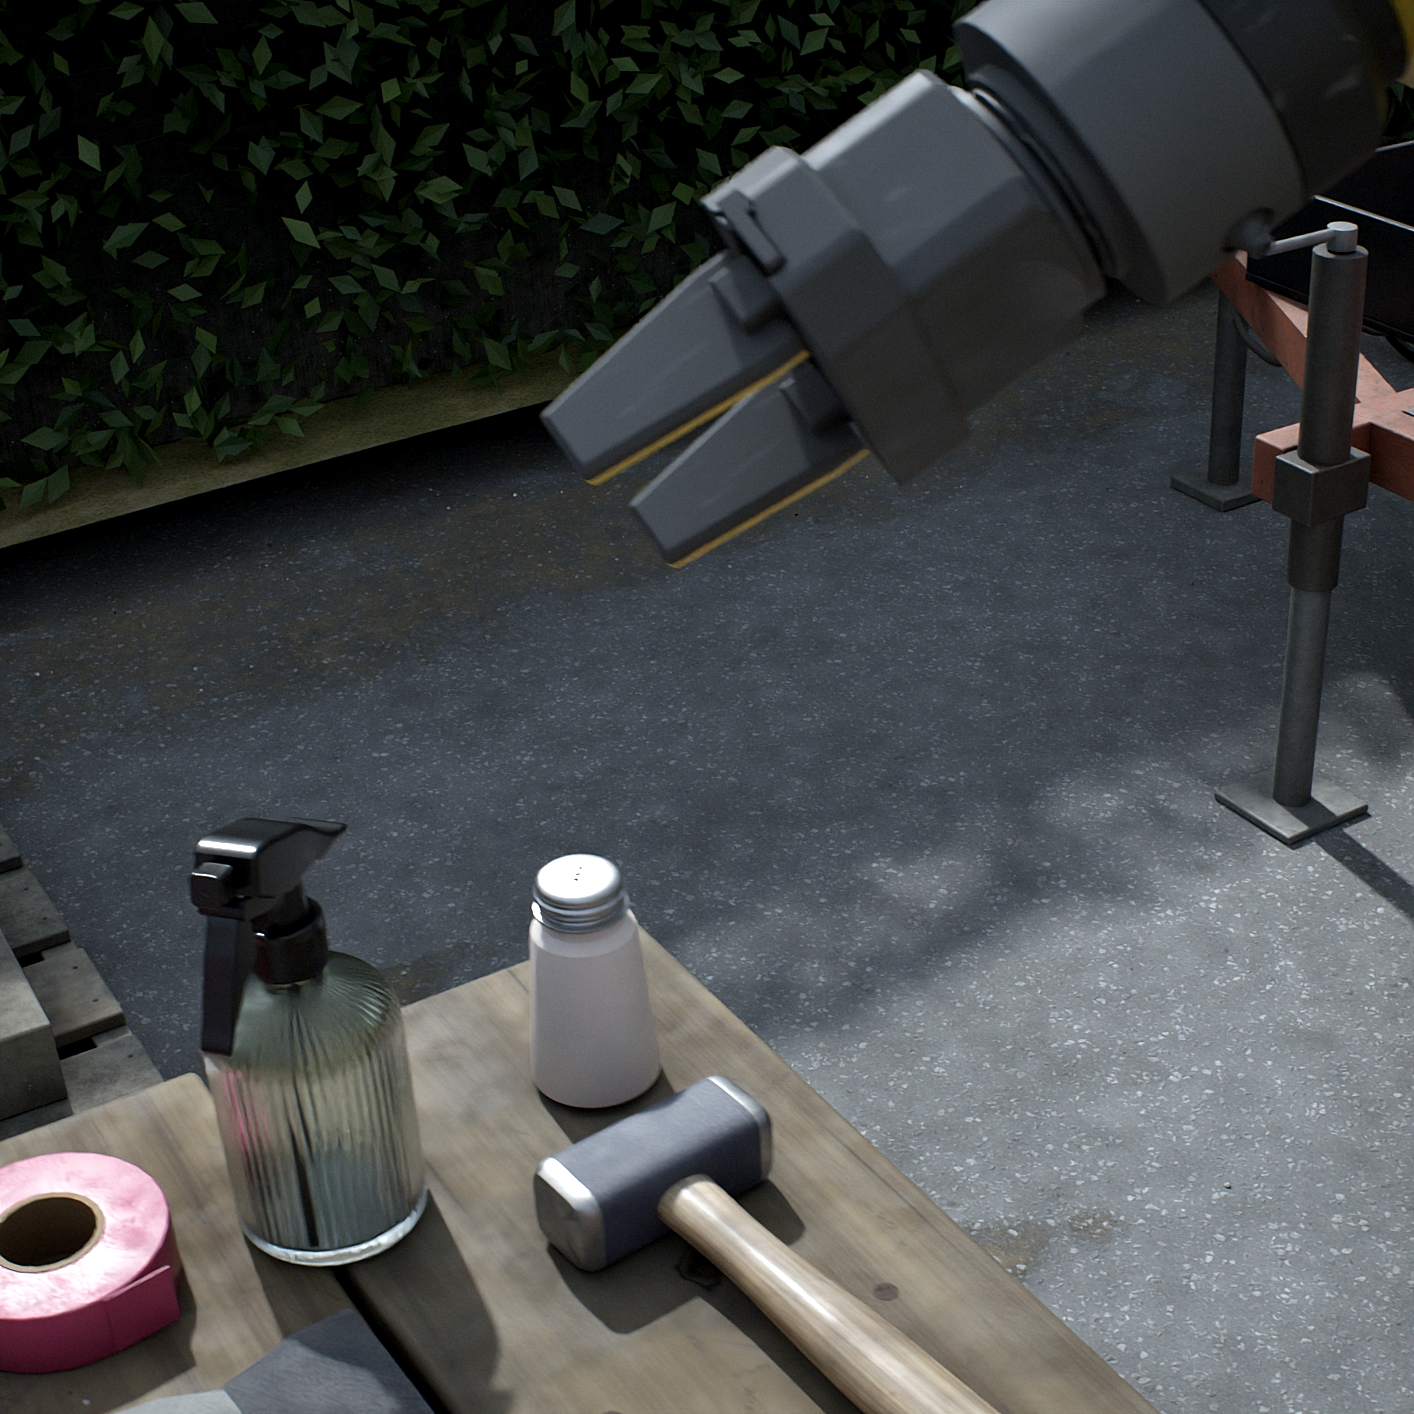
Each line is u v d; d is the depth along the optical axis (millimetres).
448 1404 846
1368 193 3000
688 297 536
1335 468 2437
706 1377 851
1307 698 2591
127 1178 917
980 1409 793
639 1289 894
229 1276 909
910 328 526
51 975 2266
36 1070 2060
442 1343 872
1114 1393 833
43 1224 914
